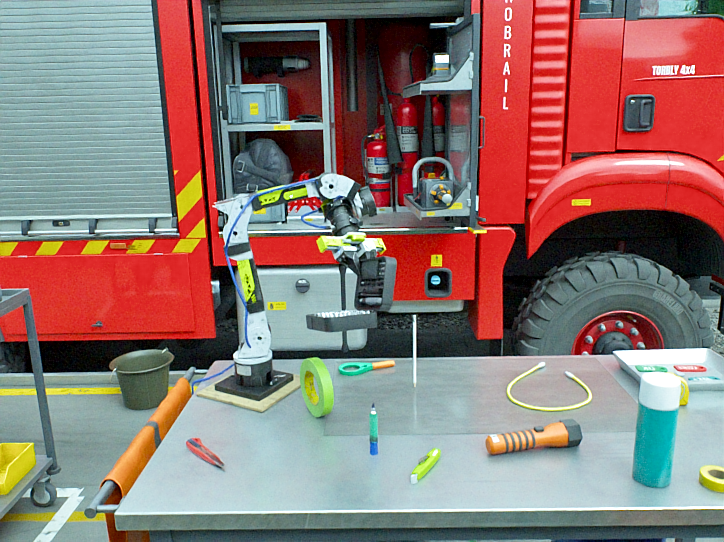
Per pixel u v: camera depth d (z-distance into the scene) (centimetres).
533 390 151.8
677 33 324.8
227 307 496.8
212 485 115.4
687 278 425.6
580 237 417.7
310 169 406.4
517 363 168.5
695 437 128.6
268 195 142.8
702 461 119.7
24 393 347.8
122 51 329.0
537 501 108.5
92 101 335.5
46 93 334.7
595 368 164.0
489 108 333.8
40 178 345.8
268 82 408.9
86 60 330.4
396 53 404.8
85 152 342.0
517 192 344.3
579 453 123.5
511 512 106.6
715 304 635.9
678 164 335.4
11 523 234.7
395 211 410.5
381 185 403.6
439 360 171.7
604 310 364.0
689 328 363.2
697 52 326.6
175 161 340.8
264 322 150.3
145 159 342.5
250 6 329.9
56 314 361.0
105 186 346.3
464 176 316.6
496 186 343.7
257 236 349.8
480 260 352.1
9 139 340.8
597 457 121.9
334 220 147.0
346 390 154.1
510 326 587.3
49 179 346.0
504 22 323.3
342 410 143.6
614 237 427.5
